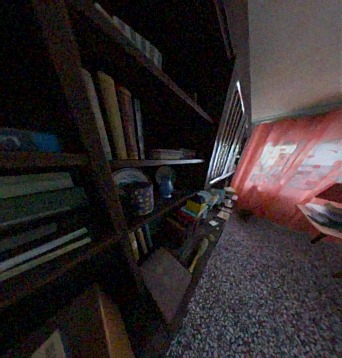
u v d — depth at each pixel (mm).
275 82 815
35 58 165
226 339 623
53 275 144
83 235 187
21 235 163
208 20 212
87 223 196
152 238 783
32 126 215
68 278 407
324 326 682
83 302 237
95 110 161
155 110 286
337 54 589
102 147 132
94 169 134
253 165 1772
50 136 105
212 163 477
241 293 838
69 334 195
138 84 184
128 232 227
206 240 726
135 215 281
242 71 375
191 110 281
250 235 1477
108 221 254
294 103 1109
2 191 172
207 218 1060
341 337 641
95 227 203
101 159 136
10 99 187
